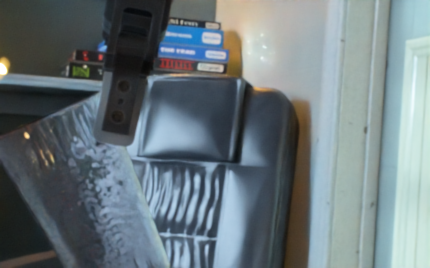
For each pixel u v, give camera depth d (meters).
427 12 1.764
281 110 2.022
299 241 2.084
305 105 2.109
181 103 2.084
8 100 2.768
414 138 1.776
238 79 2.054
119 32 0.442
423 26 1.775
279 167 1.995
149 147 2.096
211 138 2.033
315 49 2.072
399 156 1.809
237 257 1.963
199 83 2.087
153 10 0.411
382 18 1.916
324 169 1.926
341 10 1.910
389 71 1.905
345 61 1.904
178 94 2.096
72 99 2.825
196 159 2.045
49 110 2.804
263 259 1.947
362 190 1.916
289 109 2.035
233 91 2.050
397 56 1.874
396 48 1.881
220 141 2.025
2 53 2.784
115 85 0.430
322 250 1.917
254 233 1.964
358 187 1.913
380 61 1.914
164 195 2.075
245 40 2.629
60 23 2.835
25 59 2.804
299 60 2.171
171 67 2.545
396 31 1.887
